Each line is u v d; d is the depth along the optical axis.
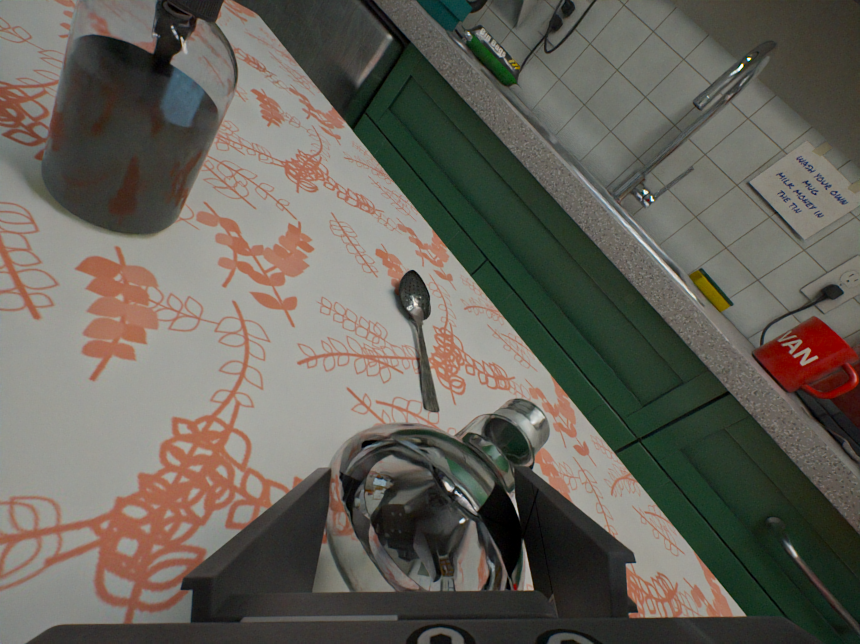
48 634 0.051
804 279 0.919
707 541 0.610
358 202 0.482
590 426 0.513
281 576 0.091
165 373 0.211
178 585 0.162
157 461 0.184
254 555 0.076
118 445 0.178
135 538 0.163
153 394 0.201
